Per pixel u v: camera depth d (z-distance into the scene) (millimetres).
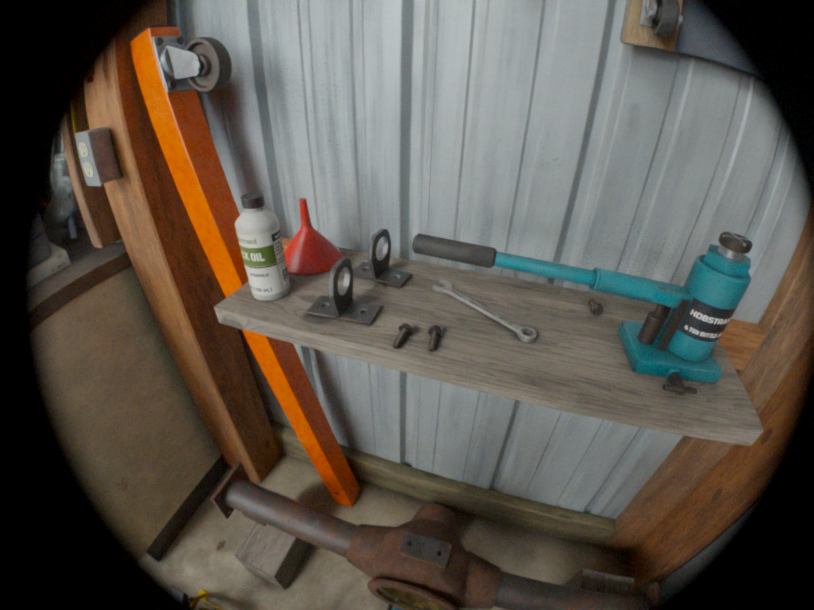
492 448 966
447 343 473
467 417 928
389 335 483
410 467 1132
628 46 447
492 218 632
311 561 982
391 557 667
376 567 681
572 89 493
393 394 969
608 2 421
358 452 1171
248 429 1076
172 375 930
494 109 540
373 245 562
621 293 416
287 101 629
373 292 575
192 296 788
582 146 532
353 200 696
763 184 465
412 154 634
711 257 373
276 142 700
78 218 848
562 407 417
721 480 680
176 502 983
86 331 672
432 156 607
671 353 433
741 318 579
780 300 514
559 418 837
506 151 567
